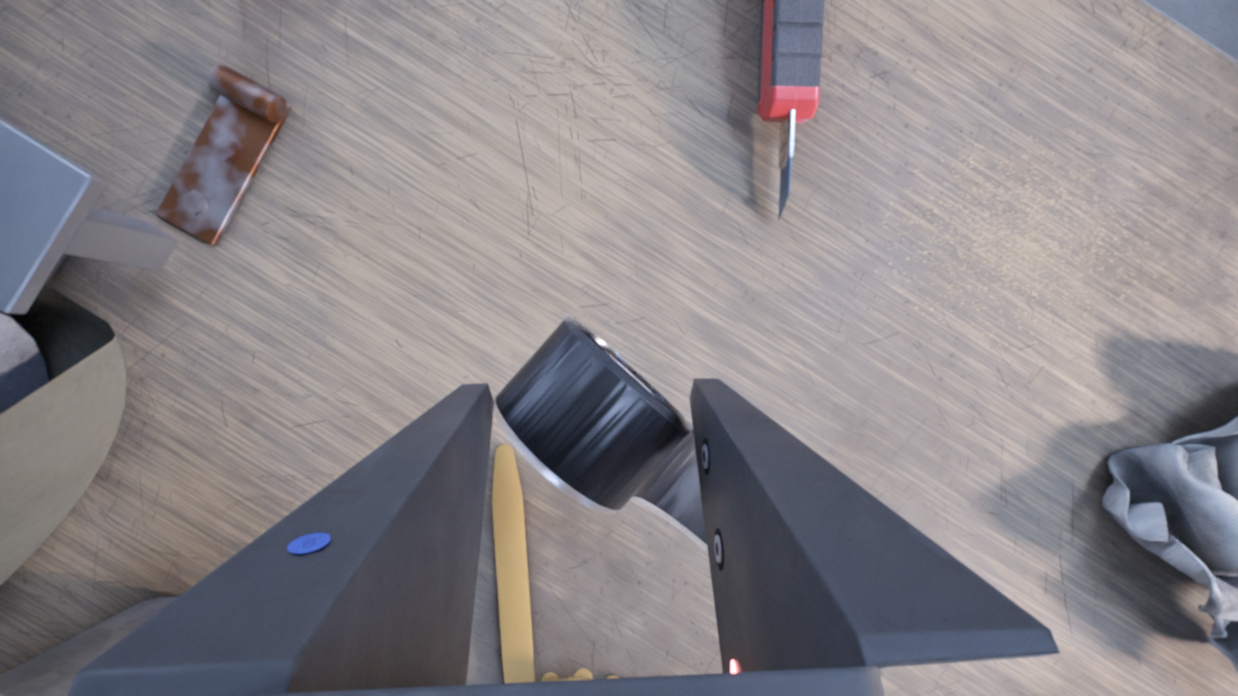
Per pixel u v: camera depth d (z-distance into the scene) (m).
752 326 0.294
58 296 0.217
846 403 0.295
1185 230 0.297
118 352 0.217
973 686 0.297
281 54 0.289
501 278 0.291
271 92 0.276
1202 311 0.297
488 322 0.291
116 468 0.289
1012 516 0.297
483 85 0.290
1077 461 0.297
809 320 0.294
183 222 0.284
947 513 0.296
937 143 0.294
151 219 0.288
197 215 0.285
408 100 0.290
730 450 0.106
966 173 0.295
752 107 0.293
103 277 0.288
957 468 0.296
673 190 0.292
